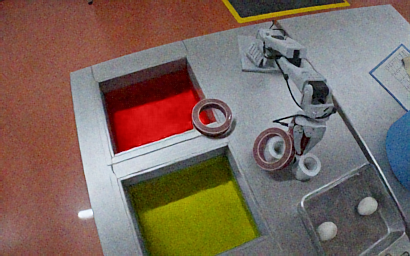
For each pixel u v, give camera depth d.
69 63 1.898
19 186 1.416
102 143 0.642
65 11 2.218
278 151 0.651
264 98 0.730
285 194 0.599
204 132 0.649
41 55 1.939
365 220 0.564
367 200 0.553
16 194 1.390
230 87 0.744
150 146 0.644
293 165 0.629
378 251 0.484
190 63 0.777
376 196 0.580
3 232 1.268
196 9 2.239
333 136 0.679
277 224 0.564
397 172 0.612
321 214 0.573
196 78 0.752
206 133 0.650
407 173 0.578
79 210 1.379
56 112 1.683
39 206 1.369
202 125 0.650
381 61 0.833
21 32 2.084
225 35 0.848
